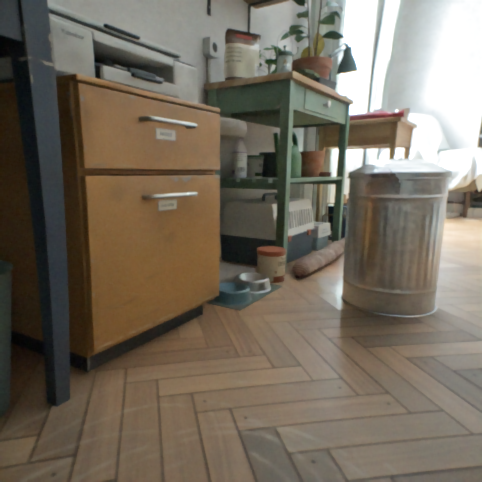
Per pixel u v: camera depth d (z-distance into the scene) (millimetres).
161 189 938
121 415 730
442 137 3928
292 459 626
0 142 891
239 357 945
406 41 4160
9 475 603
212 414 731
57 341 739
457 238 2615
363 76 3515
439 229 1205
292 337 1059
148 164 895
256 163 1933
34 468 614
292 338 1053
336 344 1023
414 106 4191
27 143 679
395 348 1009
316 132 2426
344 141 2194
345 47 2454
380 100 3840
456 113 4011
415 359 955
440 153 3939
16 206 897
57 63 781
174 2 1599
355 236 1263
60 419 723
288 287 1505
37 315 915
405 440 677
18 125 847
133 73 889
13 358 950
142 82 923
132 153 853
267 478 589
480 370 916
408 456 642
